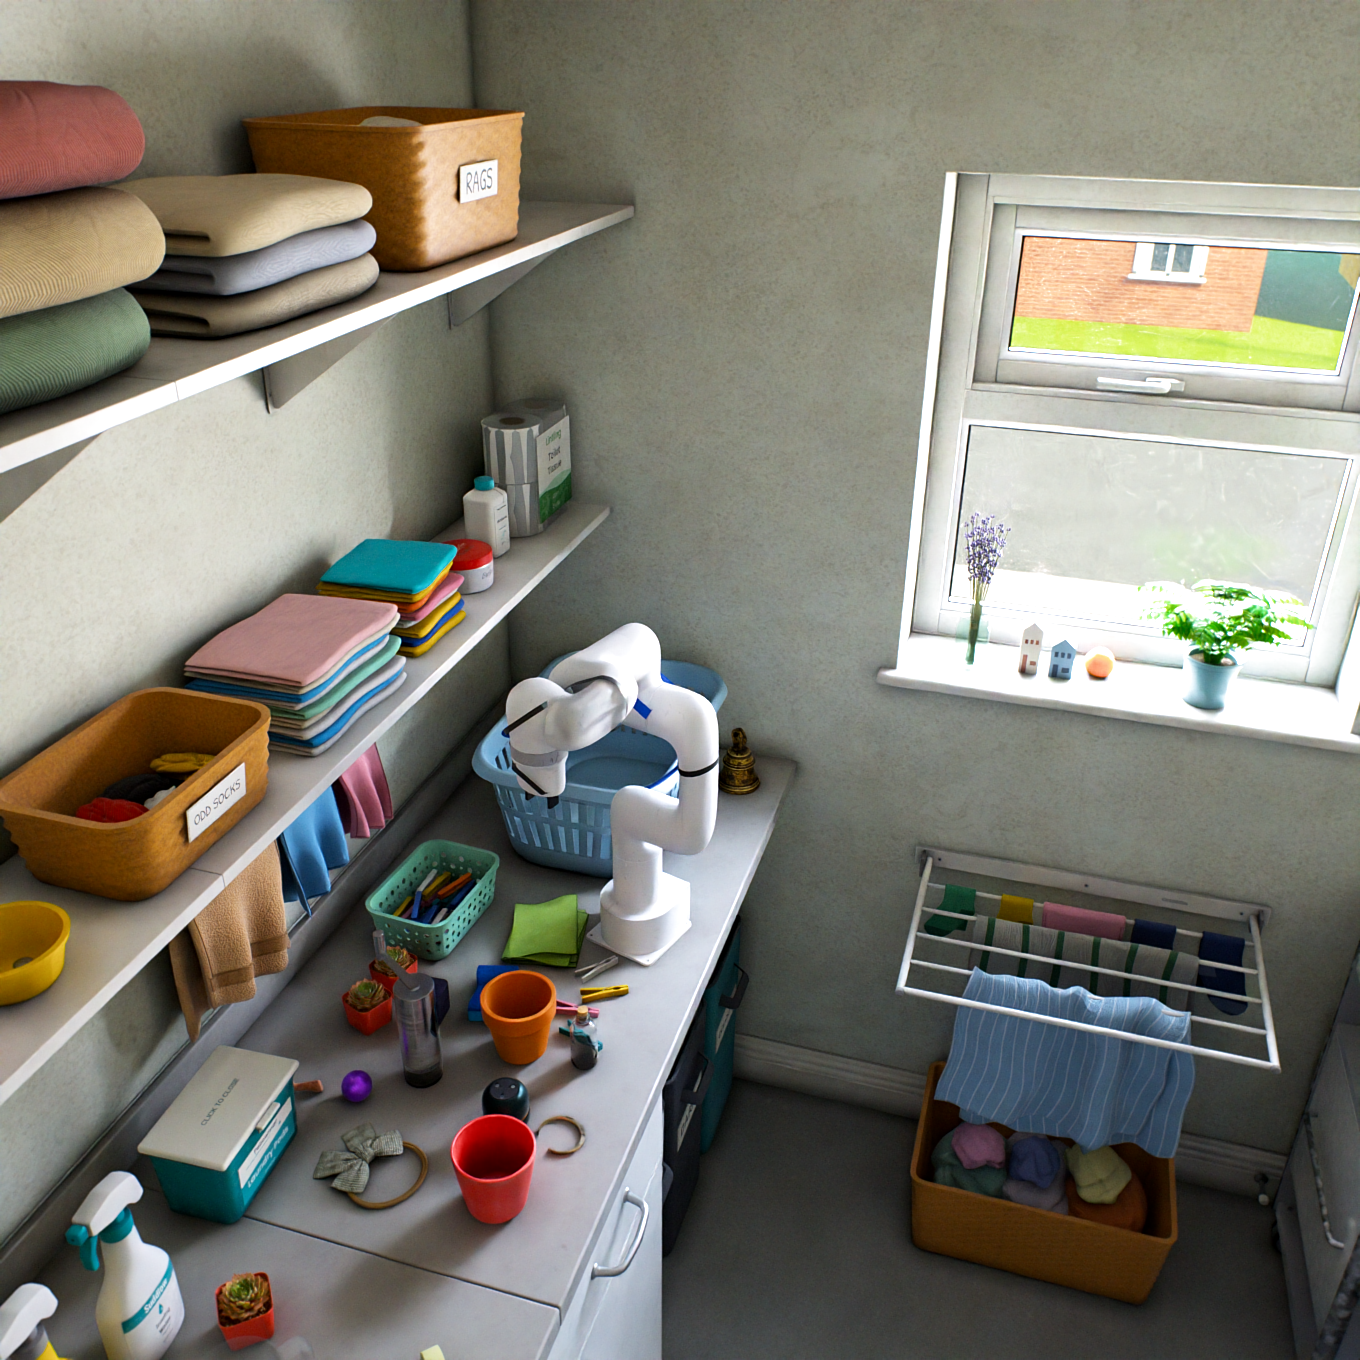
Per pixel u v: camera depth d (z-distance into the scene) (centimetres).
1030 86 192.2
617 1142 170.8
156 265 110.5
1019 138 195.9
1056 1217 242.1
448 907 210.8
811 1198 271.7
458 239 163.5
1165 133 189.8
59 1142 154.7
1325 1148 232.0
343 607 172.6
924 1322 246.2
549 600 259.3
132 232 105.4
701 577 246.6
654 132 211.6
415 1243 156.5
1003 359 231.4
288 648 161.2
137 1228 158.1
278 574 181.9
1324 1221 218.3
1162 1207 250.5
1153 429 226.6
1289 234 208.8
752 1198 271.6
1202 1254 260.3
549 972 201.0
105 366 106.7
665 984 198.7
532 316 232.7
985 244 221.2
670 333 226.4
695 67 205.1
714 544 242.6
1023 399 230.9
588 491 245.5
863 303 214.0
